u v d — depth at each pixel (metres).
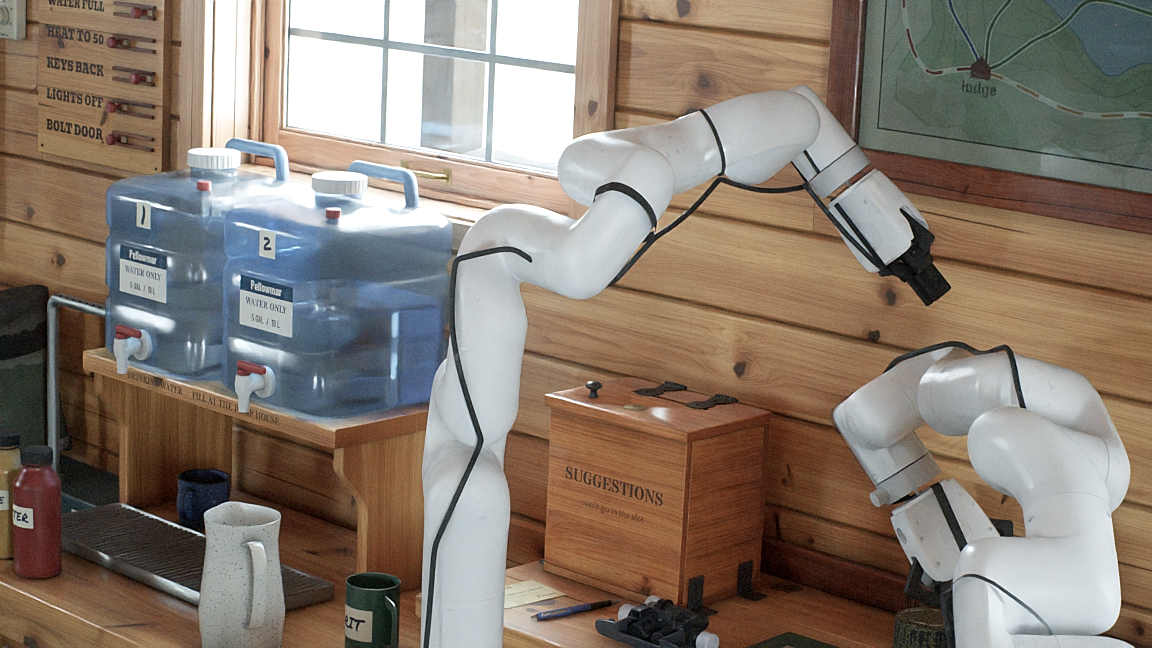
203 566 3.535
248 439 4.024
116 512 3.787
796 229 3.162
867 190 2.833
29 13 4.318
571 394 3.168
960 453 3.022
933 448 3.050
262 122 4.041
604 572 3.139
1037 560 2.172
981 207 2.951
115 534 3.668
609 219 2.572
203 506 3.778
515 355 2.617
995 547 2.183
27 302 4.222
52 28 4.238
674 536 3.045
